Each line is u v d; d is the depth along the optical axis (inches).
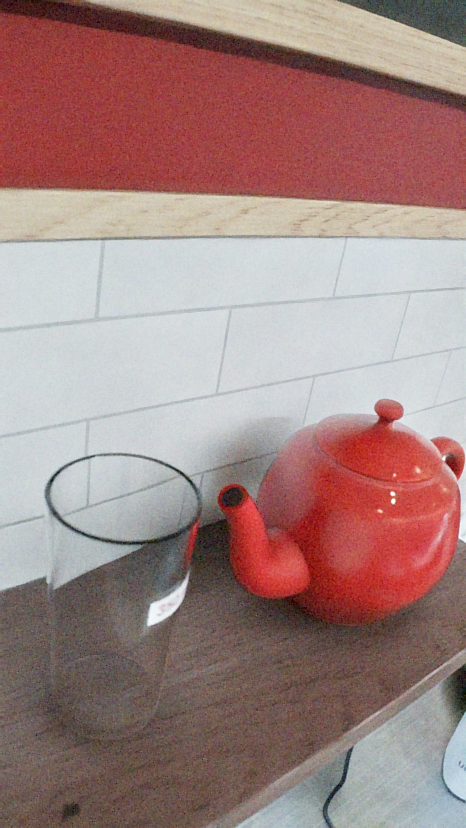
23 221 12.18
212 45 13.12
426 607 18.32
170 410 17.38
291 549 15.59
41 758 12.44
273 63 14.22
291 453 16.68
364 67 14.78
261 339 18.31
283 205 16.04
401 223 19.21
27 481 15.50
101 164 12.88
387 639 16.96
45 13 10.86
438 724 36.73
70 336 14.46
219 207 14.88
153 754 12.95
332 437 16.27
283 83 14.64
